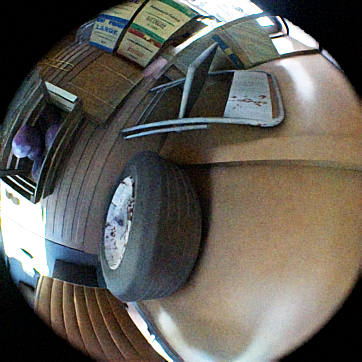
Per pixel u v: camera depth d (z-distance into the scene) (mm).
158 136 884
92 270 590
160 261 236
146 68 674
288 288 130
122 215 490
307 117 195
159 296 279
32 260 230
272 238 217
